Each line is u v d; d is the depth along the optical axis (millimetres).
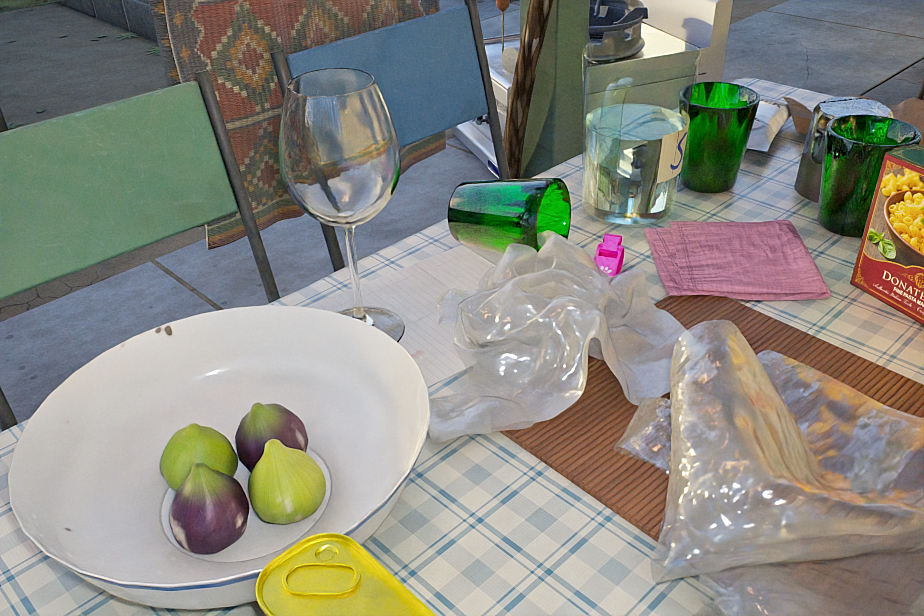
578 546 537
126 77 3714
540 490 578
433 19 1321
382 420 604
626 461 592
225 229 1273
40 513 506
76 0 4638
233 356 650
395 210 2561
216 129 1115
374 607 409
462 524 555
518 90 1667
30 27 4457
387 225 2482
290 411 590
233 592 449
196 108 1093
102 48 4095
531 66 1631
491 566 526
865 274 760
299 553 438
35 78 3742
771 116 1037
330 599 414
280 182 1313
